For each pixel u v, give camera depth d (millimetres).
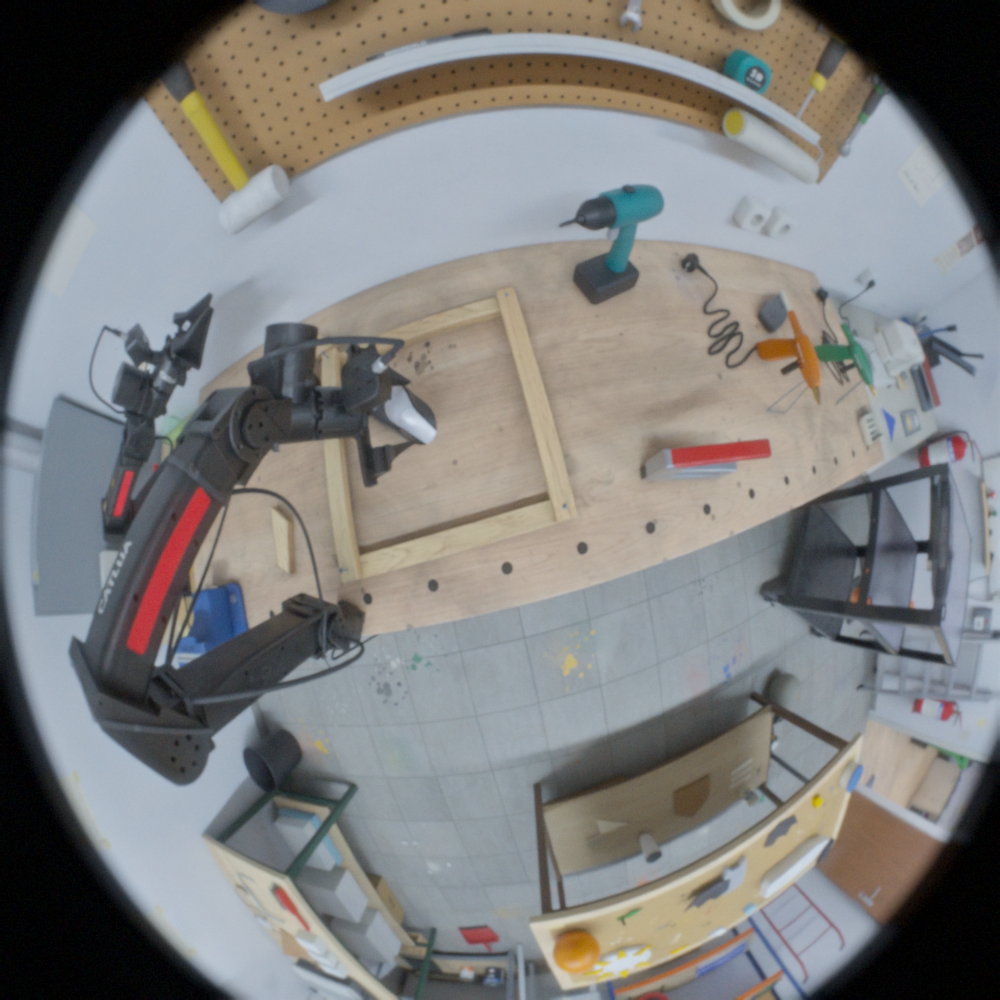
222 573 464
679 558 1361
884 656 1035
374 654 1308
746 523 478
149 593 100
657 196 326
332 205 326
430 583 468
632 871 1134
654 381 506
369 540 475
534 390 465
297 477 487
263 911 373
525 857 1167
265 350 220
